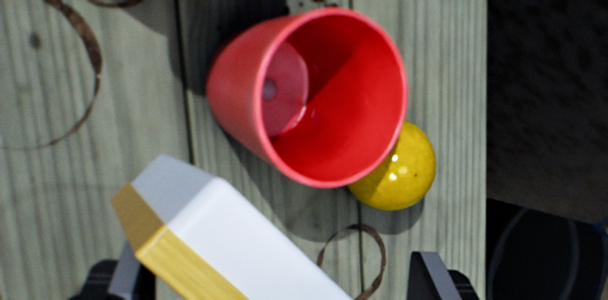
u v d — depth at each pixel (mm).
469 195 786
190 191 209
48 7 536
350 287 727
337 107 632
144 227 212
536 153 1119
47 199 562
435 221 768
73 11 545
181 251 197
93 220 583
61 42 545
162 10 579
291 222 678
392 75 594
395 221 740
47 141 553
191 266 198
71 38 548
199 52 601
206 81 602
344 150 611
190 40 595
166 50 587
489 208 1622
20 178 549
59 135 557
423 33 713
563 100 979
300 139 636
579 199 1151
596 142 1009
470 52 748
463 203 783
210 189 199
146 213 226
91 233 584
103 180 581
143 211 232
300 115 648
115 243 596
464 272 804
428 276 232
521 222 1835
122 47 569
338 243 710
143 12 572
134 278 210
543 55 930
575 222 1728
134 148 589
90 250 586
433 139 745
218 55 592
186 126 608
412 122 727
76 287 586
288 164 582
